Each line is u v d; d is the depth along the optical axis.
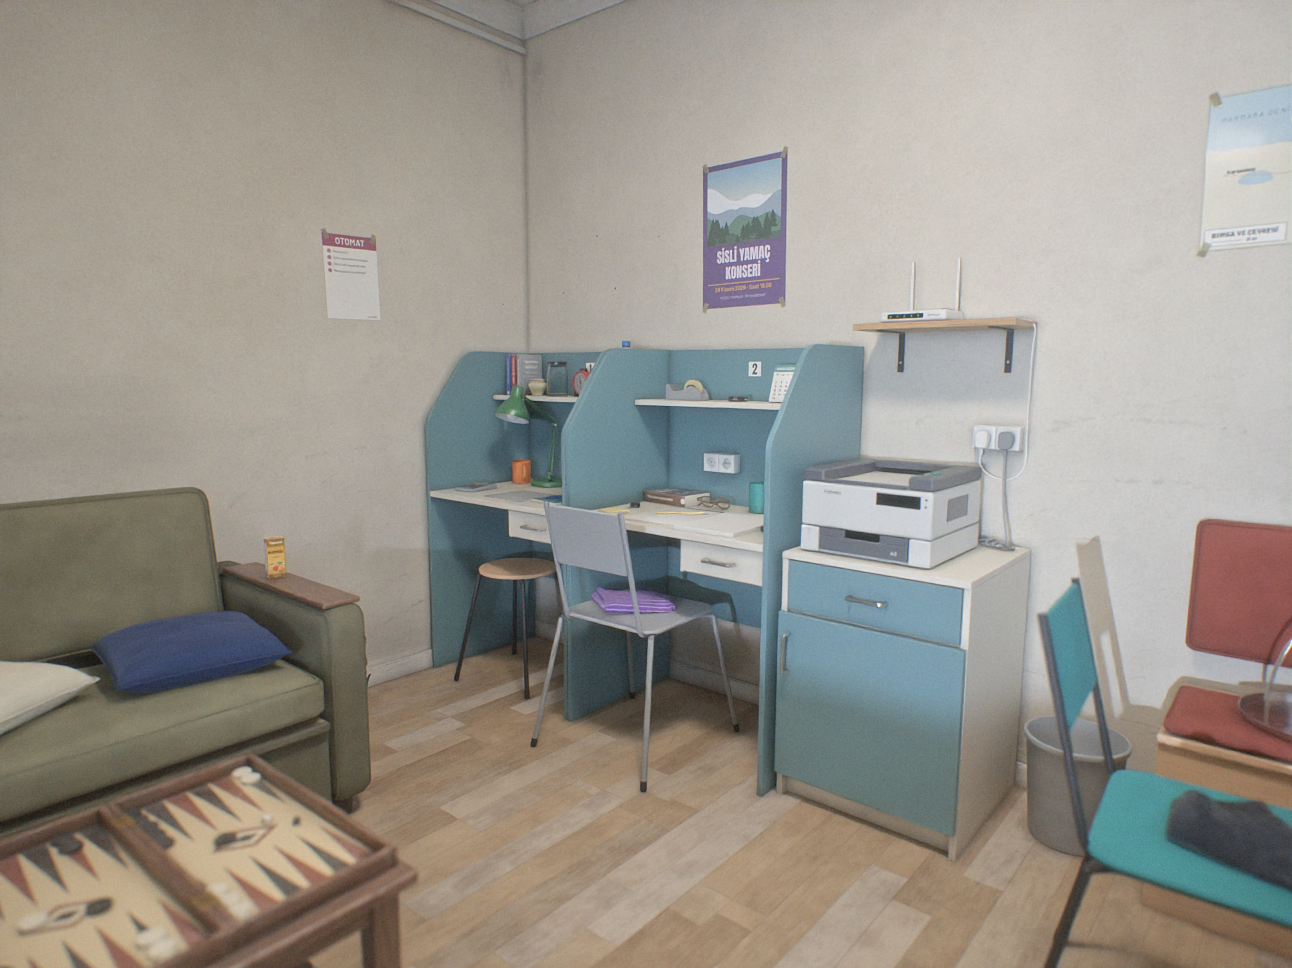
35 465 2.254
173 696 1.875
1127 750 2.013
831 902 1.855
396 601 3.192
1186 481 2.055
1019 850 2.065
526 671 3.013
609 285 3.247
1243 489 1.981
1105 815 1.398
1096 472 2.185
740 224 2.824
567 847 2.064
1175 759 1.779
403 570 3.204
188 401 2.542
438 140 3.147
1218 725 1.741
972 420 2.382
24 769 1.580
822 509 2.200
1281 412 1.918
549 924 1.775
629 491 2.938
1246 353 1.950
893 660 2.046
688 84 2.906
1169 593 2.104
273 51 2.642
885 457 2.568
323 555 2.938
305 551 2.884
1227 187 1.940
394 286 3.059
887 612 2.063
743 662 3.008
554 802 2.281
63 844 1.299
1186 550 2.070
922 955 1.687
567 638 2.788
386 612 3.162
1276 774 1.665
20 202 2.175
